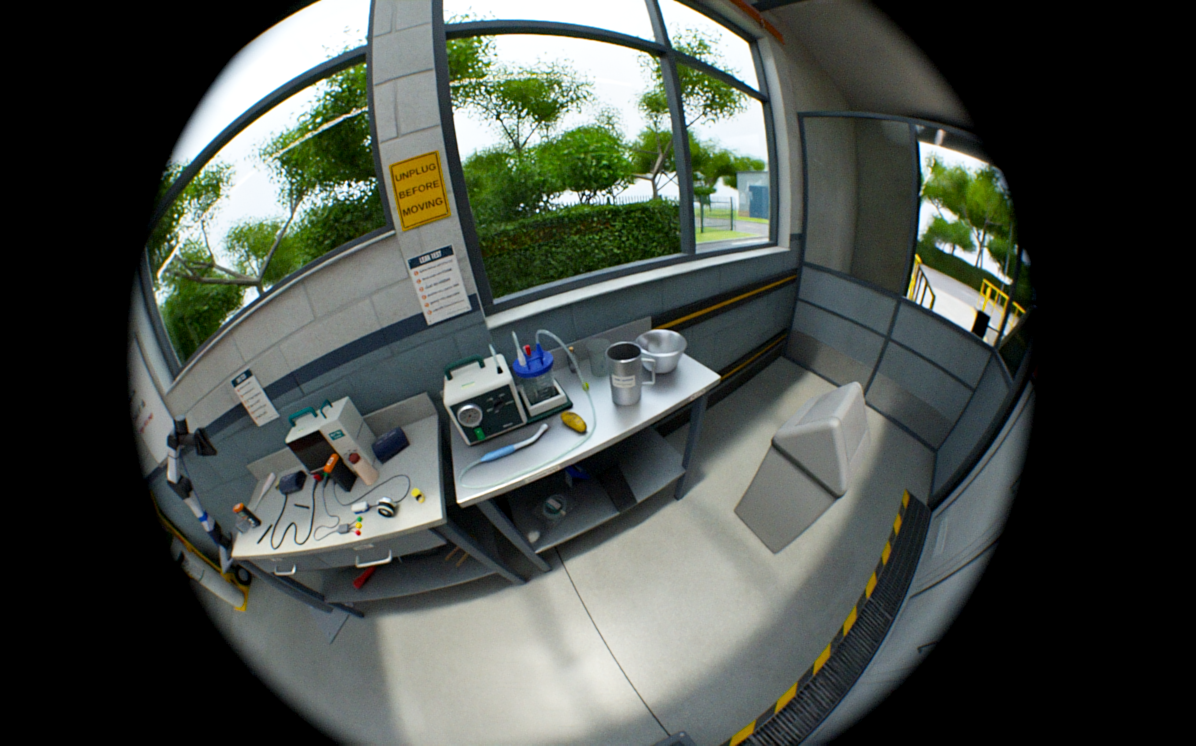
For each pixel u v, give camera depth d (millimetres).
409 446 747
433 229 661
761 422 1604
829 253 2065
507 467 655
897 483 756
